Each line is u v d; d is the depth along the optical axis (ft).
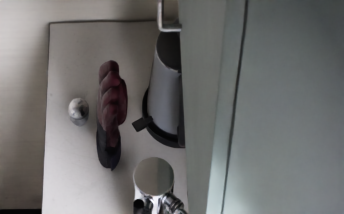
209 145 3.178
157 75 6.505
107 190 6.684
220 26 2.719
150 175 5.606
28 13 7.451
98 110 6.372
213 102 2.994
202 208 3.552
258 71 2.762
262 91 2.835
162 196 5.552
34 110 8.430
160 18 4.757
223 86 2.820
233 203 3.327
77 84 7.173
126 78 7.191
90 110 7.045
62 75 7.221
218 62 2.799
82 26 7.467
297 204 3.335
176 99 6.527
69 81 7.190
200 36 3.520
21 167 9.134
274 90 2.831
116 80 6.051
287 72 2.766
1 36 7.660
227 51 2.696
